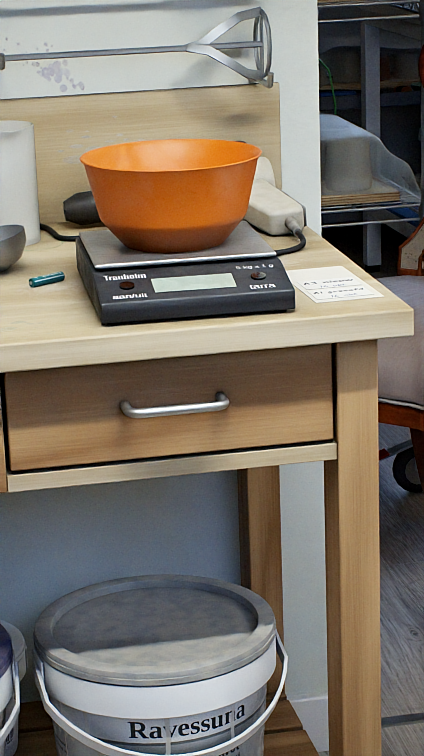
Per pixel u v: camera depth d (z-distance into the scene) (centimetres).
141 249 197.2
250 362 191.1
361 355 192.9
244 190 196.0
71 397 188.2
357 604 200.7
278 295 188.5
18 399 187.2
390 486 370.8
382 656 295.8
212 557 256.0
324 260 211.5
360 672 203.1
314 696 263.8
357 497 197.3
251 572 248.2
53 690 207.0
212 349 186.3
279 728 243.7
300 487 255.8
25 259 217.3
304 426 194.2
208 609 218.1
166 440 191.6
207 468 193.3
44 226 232.3
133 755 203.2
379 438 399.8
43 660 208.2
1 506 247.8
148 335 184.5
